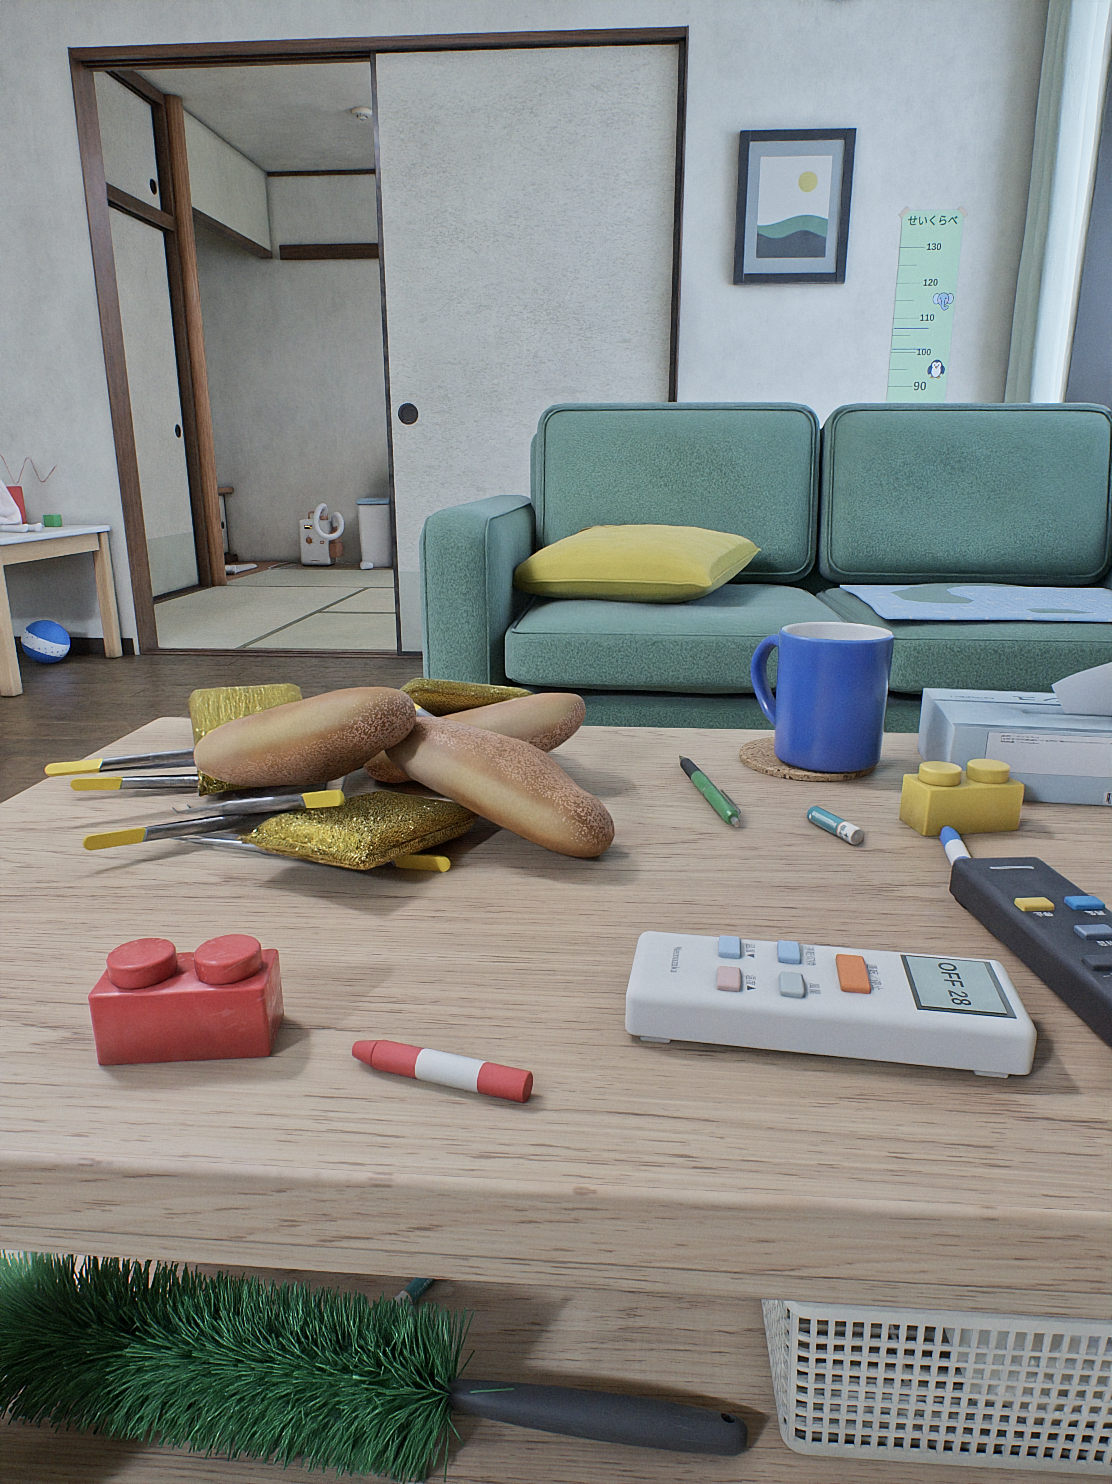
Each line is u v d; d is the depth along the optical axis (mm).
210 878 524
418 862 534
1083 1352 493
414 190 3023
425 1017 393
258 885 515
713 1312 622
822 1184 302
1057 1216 290
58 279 3146
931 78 2803
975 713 669
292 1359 525
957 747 641
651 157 2947
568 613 1580
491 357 3144
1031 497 1884
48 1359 516
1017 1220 291
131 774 697
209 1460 528
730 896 503
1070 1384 501
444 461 3248
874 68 2807
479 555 1508
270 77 4496
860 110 2840
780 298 2998
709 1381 575
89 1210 317
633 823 604
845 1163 311
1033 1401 507
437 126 2968
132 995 354
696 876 527
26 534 2910
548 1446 537
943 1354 592
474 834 586
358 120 5071
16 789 2058
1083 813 621
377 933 463
